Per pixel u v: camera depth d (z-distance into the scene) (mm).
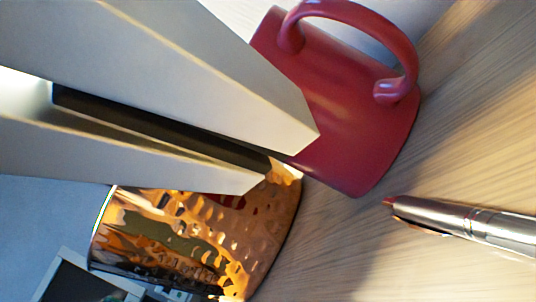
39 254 2215
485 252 129
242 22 368
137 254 379
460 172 167
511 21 183
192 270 392
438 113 215
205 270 392
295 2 326
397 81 233
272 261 399
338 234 271
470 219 126
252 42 231
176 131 54
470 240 139
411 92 248
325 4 205
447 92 216
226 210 383
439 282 144
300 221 386
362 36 329
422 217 158
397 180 224
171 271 392
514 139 142
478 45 206
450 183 170
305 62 234
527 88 148
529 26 166
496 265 121
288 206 411
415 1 283
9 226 2216
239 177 64
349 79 237
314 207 363
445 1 273
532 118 137
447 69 231
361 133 237
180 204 371
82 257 1740
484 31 207
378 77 244
